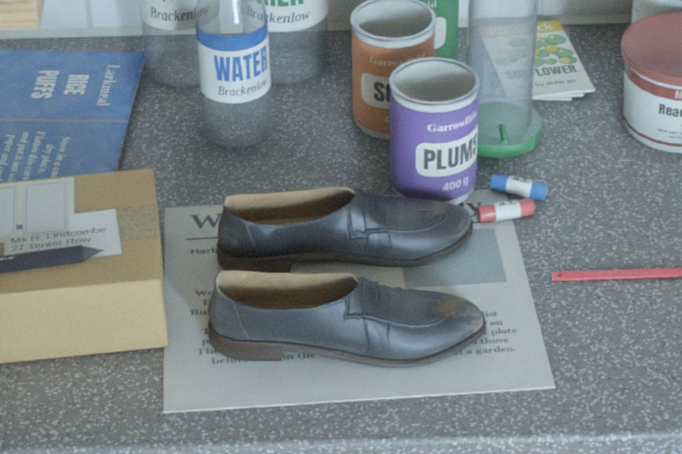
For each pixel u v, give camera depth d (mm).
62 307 1343
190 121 1638
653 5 1650
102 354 1378
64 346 1366
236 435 1303
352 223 1440
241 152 1596
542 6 1763
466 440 1298
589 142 1600
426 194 1510
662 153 1585
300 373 1354
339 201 1482
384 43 1546
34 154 1578
